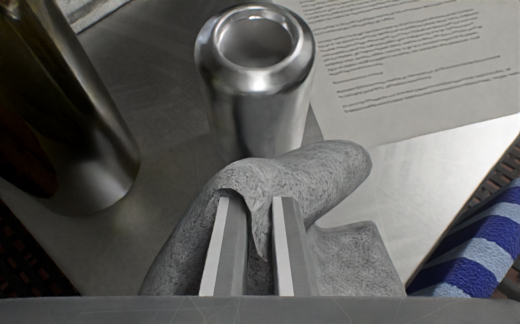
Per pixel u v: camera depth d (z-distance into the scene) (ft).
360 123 1.013
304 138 0.999
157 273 0.516
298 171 0.520
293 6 1.205
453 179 0.940
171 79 1.091
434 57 1.107
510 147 0.980
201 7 1.216
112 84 1.087
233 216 0.385
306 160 0.570
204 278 0.293
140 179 0.954
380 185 0.936
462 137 0.992
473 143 0.983
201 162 0.973
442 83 1.066
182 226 0.491
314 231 0.839
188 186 0.944
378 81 1.073
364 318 0.210
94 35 1.170
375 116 1.022
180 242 0.473
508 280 3.647
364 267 0.796
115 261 0.866
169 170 0.964
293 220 0.376
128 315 0.213
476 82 1.065
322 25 1.169
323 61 1.109
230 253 0.324
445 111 1.025
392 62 1.102
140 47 1.146
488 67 1.087
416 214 0.903
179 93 1.069
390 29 1.157
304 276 0.294
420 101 1.041
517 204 1.204
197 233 0.454
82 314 0.215
